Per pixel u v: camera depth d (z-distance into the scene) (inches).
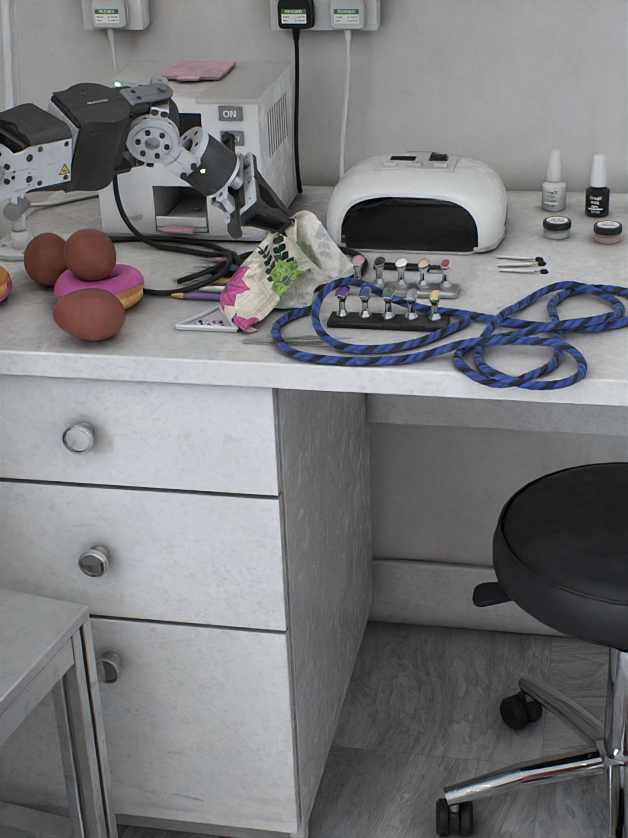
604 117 79.06
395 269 70.50
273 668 69.36
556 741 84.53
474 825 78.55
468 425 86.31
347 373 60.75
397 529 93.25
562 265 70.29
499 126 80.41
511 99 79.62
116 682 71.66
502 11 77.64
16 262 73.61
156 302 67.99
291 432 66.50
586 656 91.79
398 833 78.22
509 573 68.54
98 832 69.75
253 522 65.91
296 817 73.30
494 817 79.05
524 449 88.93
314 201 80.61
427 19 78.60
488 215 71.44
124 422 64.90
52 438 66.04
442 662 91.80
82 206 81.40
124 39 82.44
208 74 75.21
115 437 65.35
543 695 81.94
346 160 83.02
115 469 66.11
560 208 77.43
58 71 84.06
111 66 83.30
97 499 67.04
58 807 80.03
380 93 80.91
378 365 60.69
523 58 78.52
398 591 94.58
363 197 71.95
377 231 75.32
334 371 60.83
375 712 87.57
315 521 73.32
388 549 94.05
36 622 64.63
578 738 84.69
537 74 78.75
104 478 66.45
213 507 65.98
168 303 67.82
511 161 81.15
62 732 67.64
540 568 67.08
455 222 76.12
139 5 79.90
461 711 87.34
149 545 67.61
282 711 70.41
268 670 69.48
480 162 75.03
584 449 88.13
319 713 77.32
